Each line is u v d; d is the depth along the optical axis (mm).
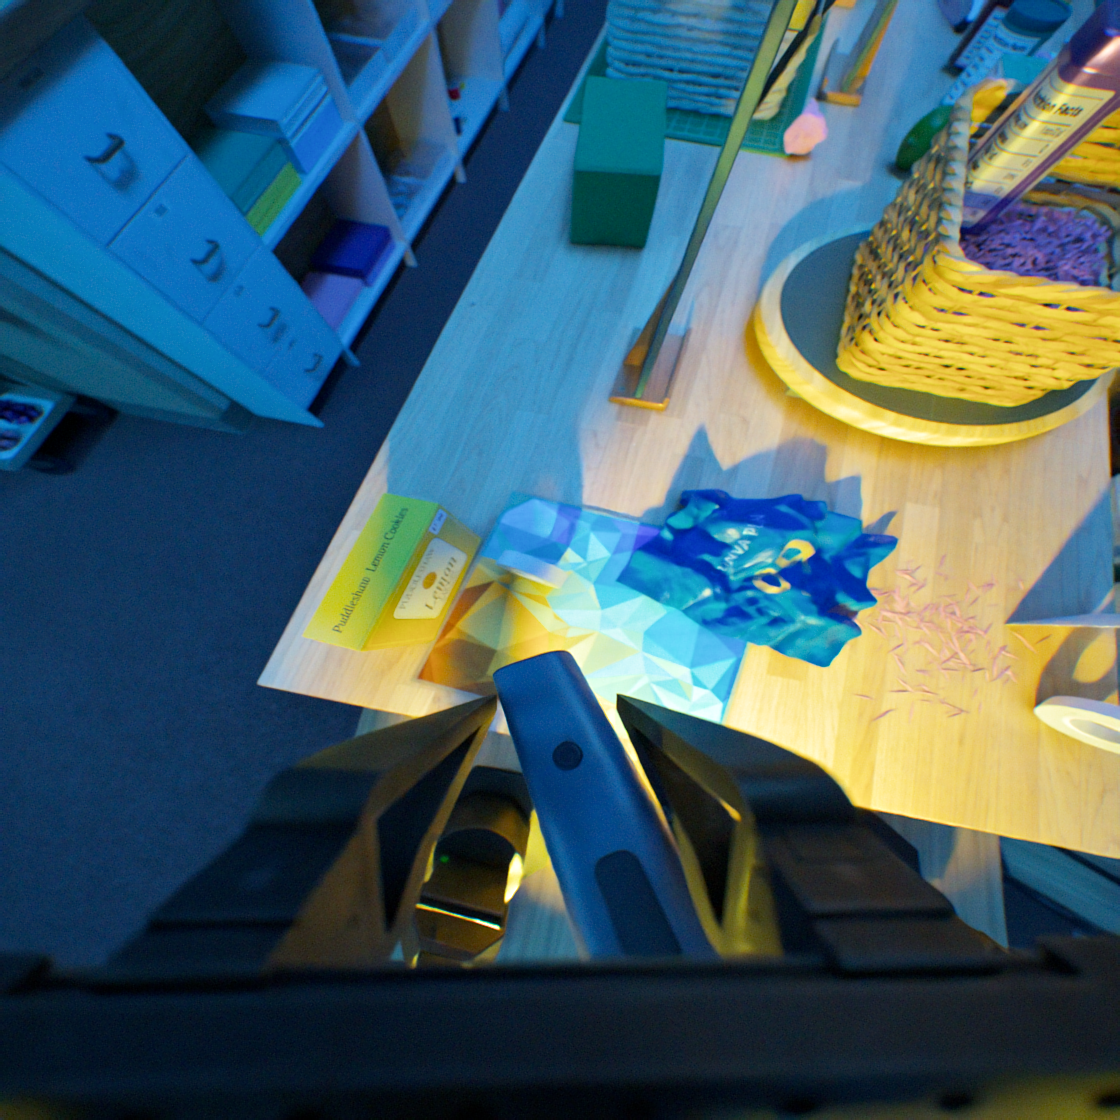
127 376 1056
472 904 319
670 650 326
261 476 1320
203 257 840
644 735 105
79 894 1007
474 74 1725
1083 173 325
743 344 414
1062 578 355
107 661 1156
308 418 1321
